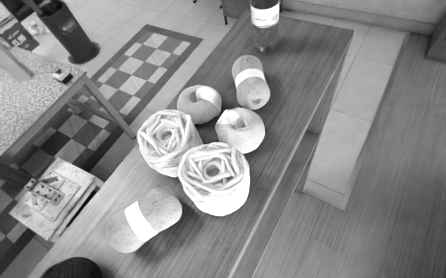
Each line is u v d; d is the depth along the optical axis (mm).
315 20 2480
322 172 1685
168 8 2986
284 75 614
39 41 3039
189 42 2601
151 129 467
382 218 1488
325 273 1390
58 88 1436
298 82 596
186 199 489
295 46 659
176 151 435
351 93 1976
